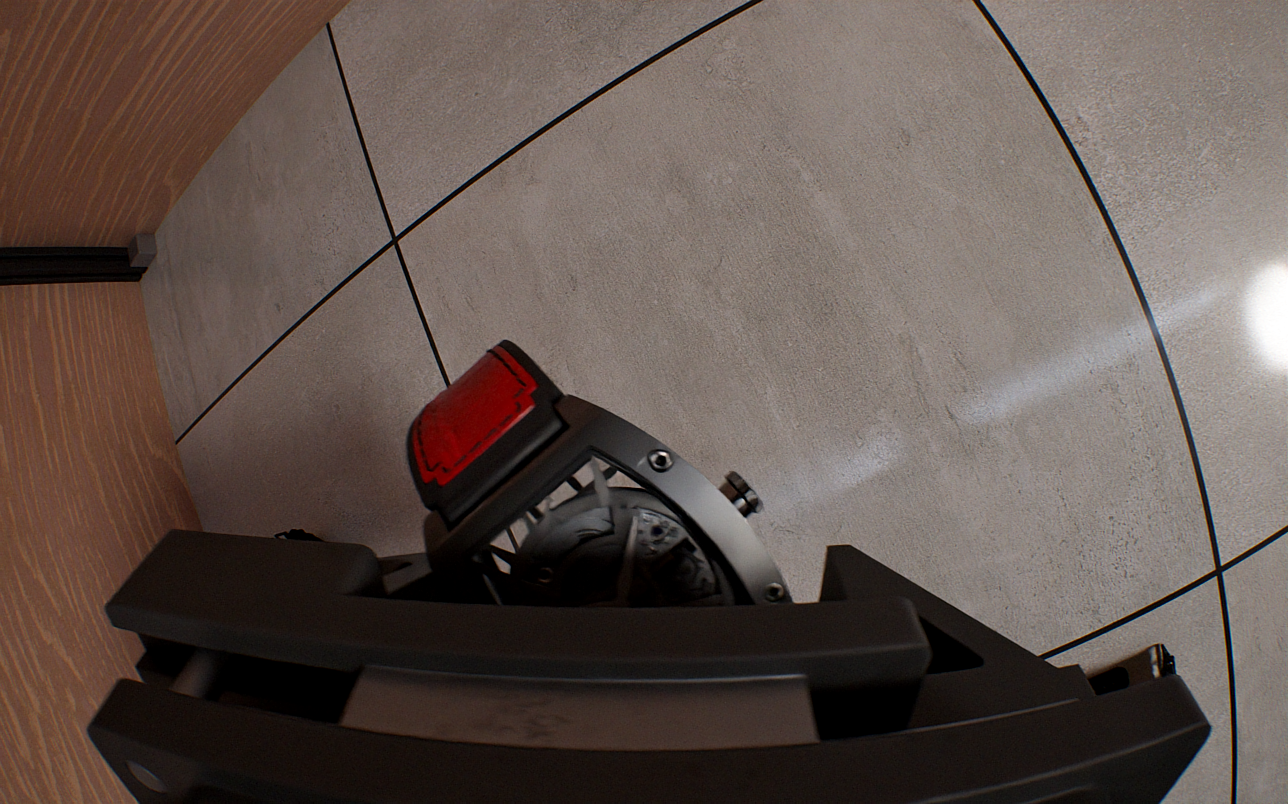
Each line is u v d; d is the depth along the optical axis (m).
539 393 0.101
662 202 0.386
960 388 0.331
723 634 0.059
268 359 0.542
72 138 0.412
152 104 0.448
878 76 0.327
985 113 0.306
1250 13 0.215
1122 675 0.297
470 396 0.108
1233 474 0.265
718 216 0.374
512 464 0.098
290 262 0.520
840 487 0.363
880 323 0.345
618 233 0.399
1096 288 0.294
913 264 0.334
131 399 0.596
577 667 0.057
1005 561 0.328
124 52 0.371
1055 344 0.307
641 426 0.406
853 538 0.362
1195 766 0.274
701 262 0.381
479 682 0.057
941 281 0.329
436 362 0.463
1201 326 0.268
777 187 0.359
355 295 0.490
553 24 0.401
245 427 0.567
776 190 0.359
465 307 0.448
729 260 0.374
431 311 0.460
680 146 0.378
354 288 0.490
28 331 0.494
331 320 0.503
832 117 0.341
